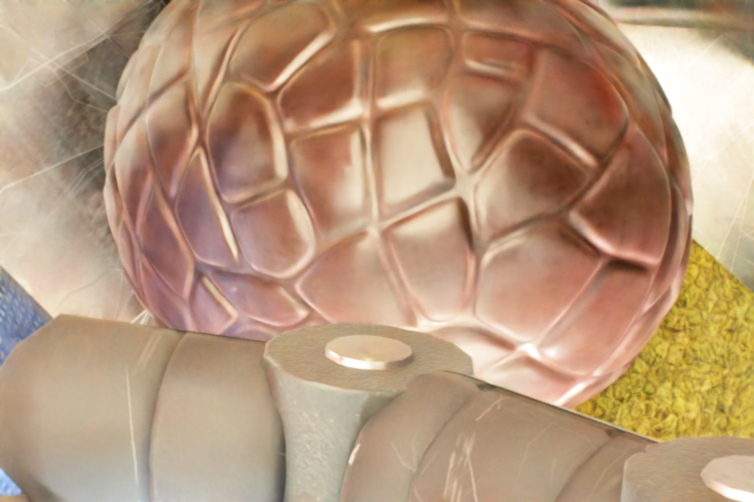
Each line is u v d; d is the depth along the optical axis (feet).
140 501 0.500
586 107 0.947
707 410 1.409
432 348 0.510
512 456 0.452
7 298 1.185
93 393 0.497
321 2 0.999
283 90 0.978
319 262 0.959
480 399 0.470
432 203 0.932
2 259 1.218
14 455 0.504
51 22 1.212
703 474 0.431
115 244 1.250
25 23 1.205
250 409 0.490
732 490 0.421
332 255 0.953
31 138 1.216
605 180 0.939
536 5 0.986
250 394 0.491
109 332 0.509
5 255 1.219
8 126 1.209
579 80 0.956
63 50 1.218
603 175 0.941
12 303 1.187
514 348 0.951
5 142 1.209
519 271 0.929
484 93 0.940
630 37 1.401
